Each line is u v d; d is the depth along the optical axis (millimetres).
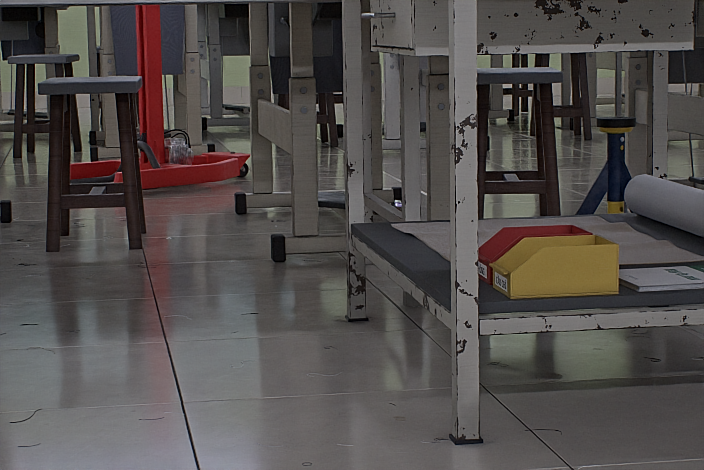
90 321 3339
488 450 2310
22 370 2887
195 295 3630
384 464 2248
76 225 4874
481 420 2480
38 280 3871
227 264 4070
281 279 3827
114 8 6845
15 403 2641
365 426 2456
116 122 6950
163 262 4121
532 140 7753
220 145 7772
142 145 5873
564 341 3058
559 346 3013
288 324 3271
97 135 7939
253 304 3502
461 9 2263
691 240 2945
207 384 2753
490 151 7192
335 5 4357
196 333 3195
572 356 2925
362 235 3126
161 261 4138
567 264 2387
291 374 2818
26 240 4571
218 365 2901
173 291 3688
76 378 2815
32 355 3013
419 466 2235
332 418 2508
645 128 5261
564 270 2387
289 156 7113
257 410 2567
